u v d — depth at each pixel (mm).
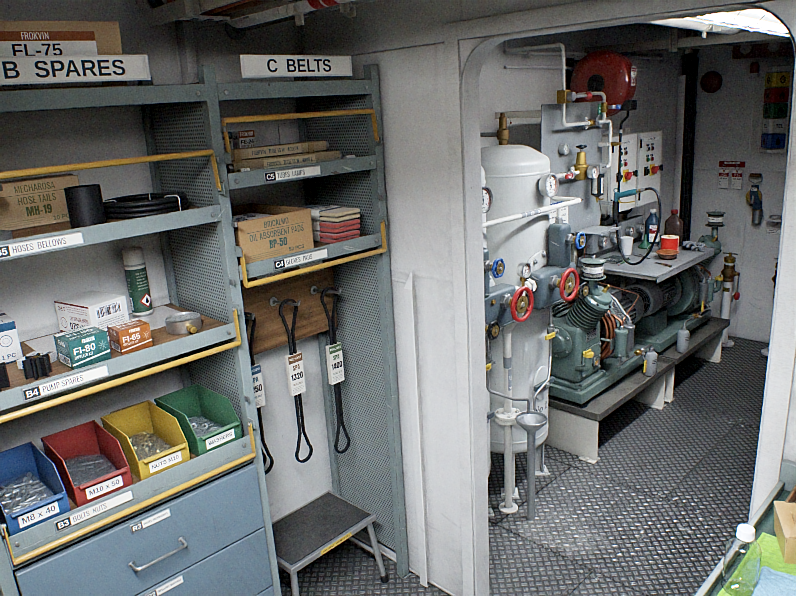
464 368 2174
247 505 2005
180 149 1922
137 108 2014
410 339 2267
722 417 3770
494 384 3001
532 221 2801
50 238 1504
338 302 2534
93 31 1552
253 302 2257
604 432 3697
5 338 1680
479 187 2049
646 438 3599
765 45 4262
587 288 2880
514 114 3166
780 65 4244
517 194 2749
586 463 3393
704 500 3007
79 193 1592
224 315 1962
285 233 2010
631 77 3386
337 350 2430
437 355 2262
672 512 2938
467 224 2036
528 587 2540
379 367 2448
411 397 2334
